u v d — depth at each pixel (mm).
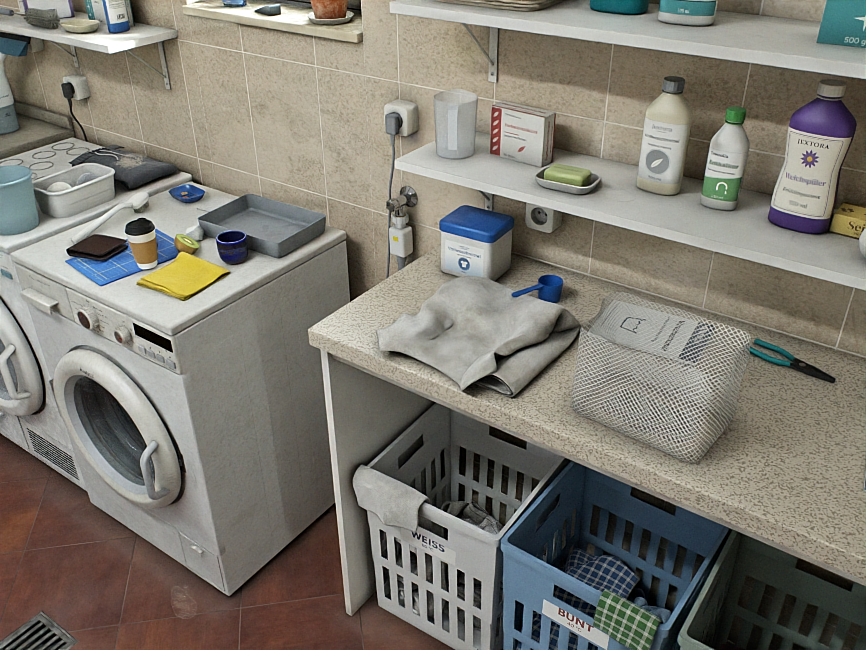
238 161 2303
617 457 1275
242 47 2093
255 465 2036
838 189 1393
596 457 1301
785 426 1333
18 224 2053
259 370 1940
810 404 1381
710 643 1857
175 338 1692
